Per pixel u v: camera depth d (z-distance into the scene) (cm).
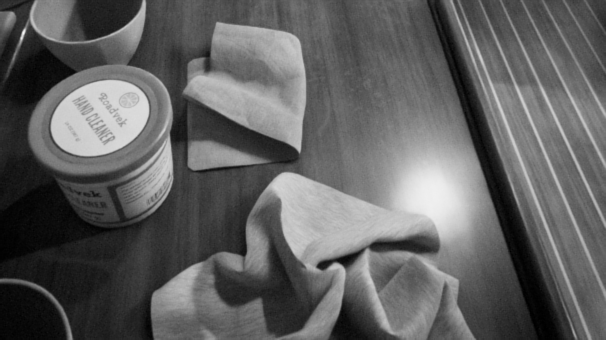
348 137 52.8
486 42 174.3
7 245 45.6
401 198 48.4
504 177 47.4
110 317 41.7
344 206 47.8
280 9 65.4
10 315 38.0
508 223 46.3
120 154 41.6
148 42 61.7
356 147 52.0
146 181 44.3
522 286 43.1
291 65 56.8
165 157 45.7
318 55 60.2
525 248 43.4
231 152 51.2
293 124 51.8
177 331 40.6
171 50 60.9
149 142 42.2
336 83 57.5
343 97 56.2
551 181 140.3
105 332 41.0
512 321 41.4
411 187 49.1
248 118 51.5
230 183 49.5
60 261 44.7
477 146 51.9
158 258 44.8
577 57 169.7
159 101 45.1
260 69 56.9
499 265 44.3
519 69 166.4
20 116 54.8
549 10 184.4
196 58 60.0
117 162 41.0
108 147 42.1
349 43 61.5
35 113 44.2
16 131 53.5
